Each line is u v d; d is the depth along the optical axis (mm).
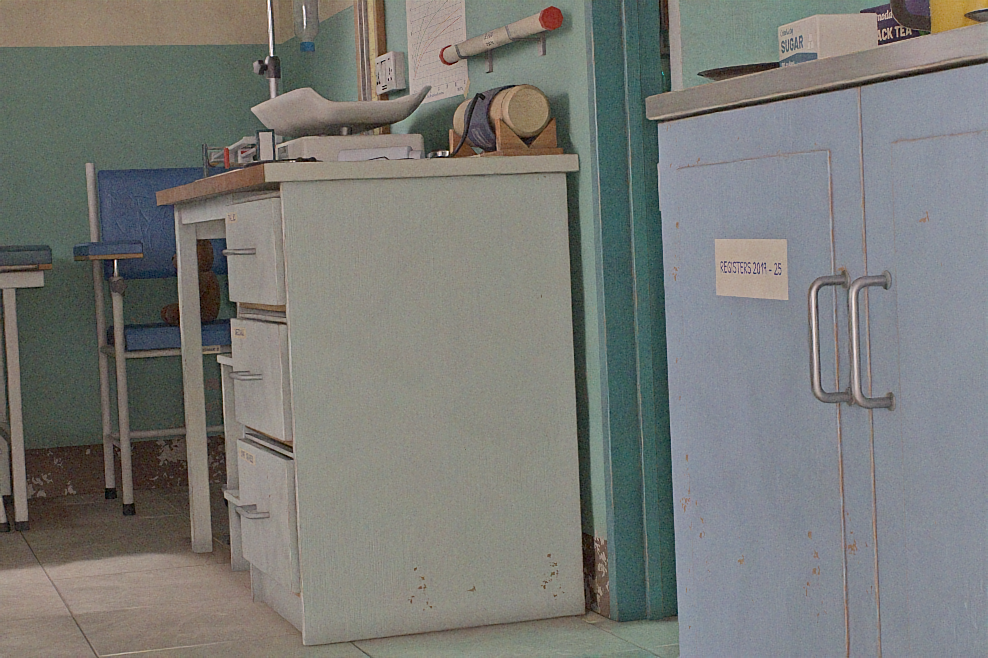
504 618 3222
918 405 1498
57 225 5232
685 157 1897
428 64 4046
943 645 1483
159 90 5312
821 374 1647
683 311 1916
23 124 5195
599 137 3150
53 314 5235
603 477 3218
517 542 3225
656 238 3188
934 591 1491
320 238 3101
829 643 1661
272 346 3148
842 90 1590
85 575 3911
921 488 1501
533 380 3227
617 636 3090
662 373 3199
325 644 3121
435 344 3169
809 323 1593
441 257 3168
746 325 1781
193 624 3341
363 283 3126
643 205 3166
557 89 3320
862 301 1578
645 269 3171
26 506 4605
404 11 4200
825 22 1671
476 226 3186
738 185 1780
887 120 1524
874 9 1780
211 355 5379
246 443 3417
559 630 3147
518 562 3227
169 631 3288
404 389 3154
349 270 3118
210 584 3738
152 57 5303
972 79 1405
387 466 3148
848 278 1595
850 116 1580
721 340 1835
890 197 1526
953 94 1430
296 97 3737
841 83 1575
